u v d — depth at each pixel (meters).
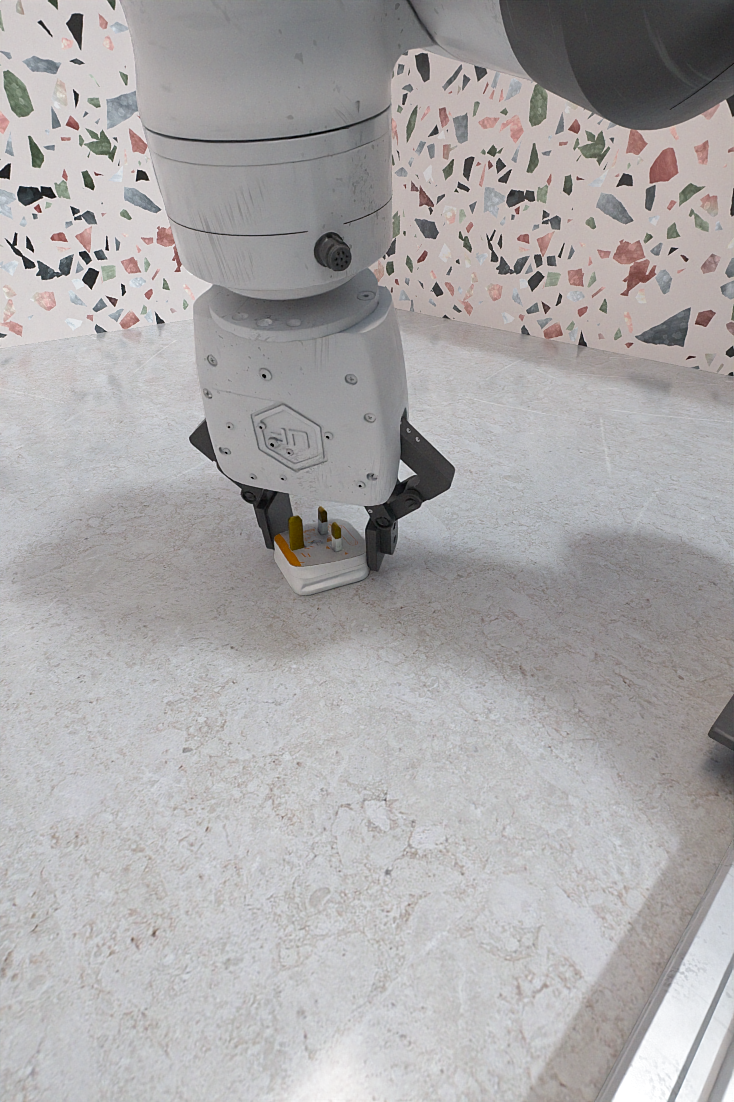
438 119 0.904
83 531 0.406
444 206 0.953
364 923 0.194
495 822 0.225
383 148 0.197
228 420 0.284
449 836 0.220
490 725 0.265
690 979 0.156
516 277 0.908
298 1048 0.166
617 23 0.130
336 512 0.432
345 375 0.245
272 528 0.361
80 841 0.217
